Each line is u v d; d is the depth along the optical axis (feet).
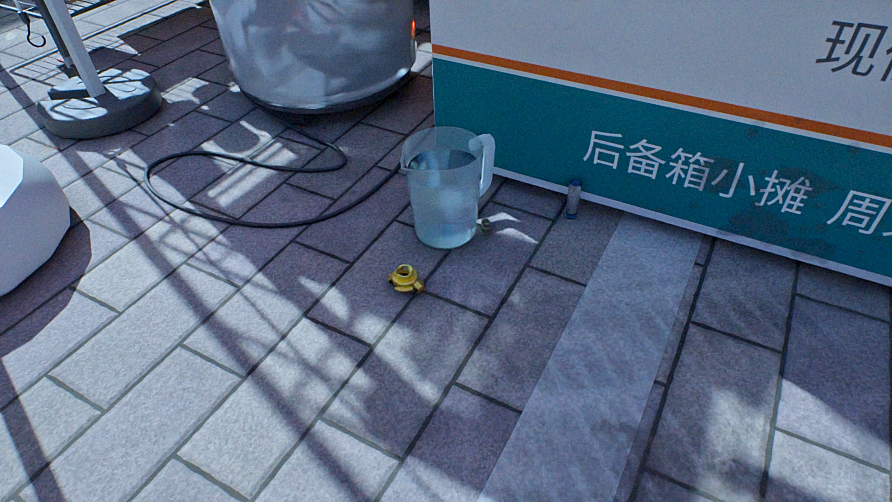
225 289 2.688
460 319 2.510
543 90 2.671
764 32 2.092
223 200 3.192
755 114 2.279
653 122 2.505
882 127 2.093
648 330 2.431
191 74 4.360
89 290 2.712
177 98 4.085
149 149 3.602
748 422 2.108
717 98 2.313
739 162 2.427
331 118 3.812
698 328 2.433
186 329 2.517
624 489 1.942
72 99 3.793
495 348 2.390
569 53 2.501
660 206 2.742
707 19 2.157
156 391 2.287
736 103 2.289
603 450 2.044
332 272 2.749
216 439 2.125
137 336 2.497
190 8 5.381
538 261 2.760
